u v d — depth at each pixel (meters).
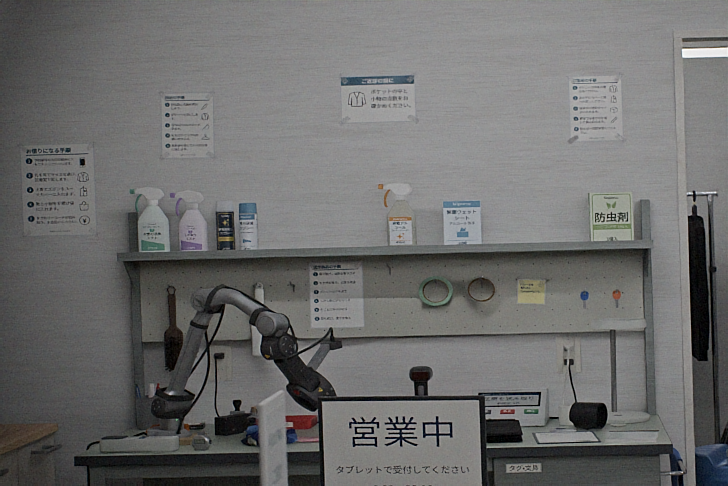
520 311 5.618
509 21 5.633
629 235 5.507
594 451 4.919
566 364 5.609
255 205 5.534
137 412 5.559
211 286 5.647
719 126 9.647
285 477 2.124
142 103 5.675
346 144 5.657
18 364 5.705
